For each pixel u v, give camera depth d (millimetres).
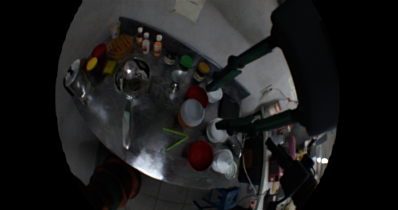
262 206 211
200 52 474
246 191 1110
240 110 595
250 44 362
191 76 501
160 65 431
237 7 250
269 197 233
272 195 223
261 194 258
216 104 504
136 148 239
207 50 475
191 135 363
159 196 635
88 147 260
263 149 470
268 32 269
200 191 875
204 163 309
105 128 193
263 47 60
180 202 693
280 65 354
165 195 675
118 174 340
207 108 462
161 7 313
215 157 332
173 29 415
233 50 425
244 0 211
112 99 249
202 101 438
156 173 234
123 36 336
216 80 133
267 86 509
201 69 415
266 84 501
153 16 356
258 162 935
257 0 183
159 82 391
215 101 477
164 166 260
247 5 224
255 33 308
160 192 671
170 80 425
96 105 192
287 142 439
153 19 372
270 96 562
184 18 356
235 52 430
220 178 326
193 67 540
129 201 387
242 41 368
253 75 495
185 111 258
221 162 293
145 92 311
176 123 355
